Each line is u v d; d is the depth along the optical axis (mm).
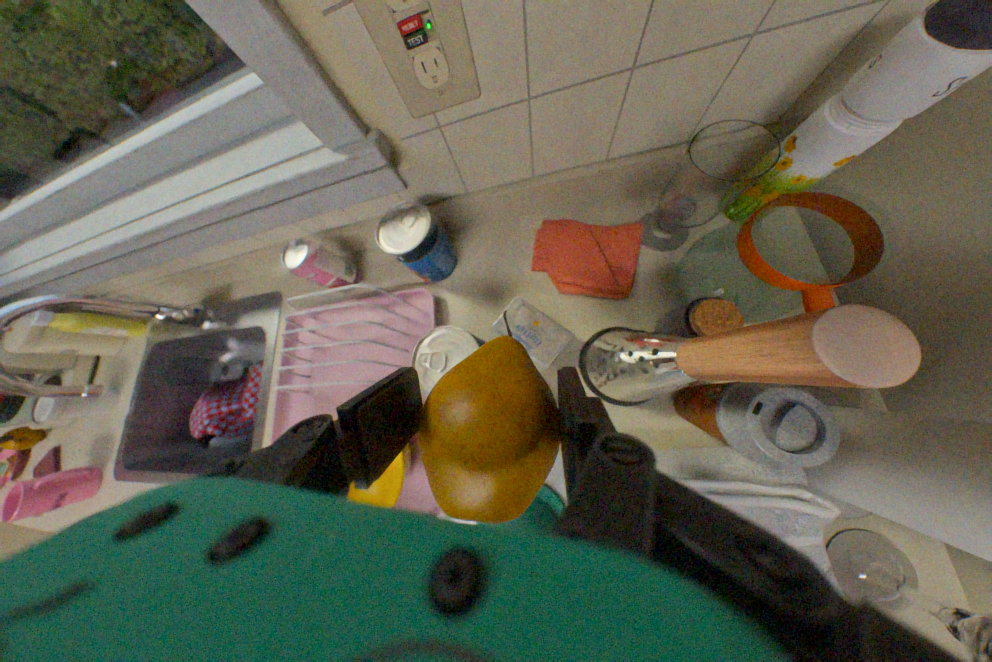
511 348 112
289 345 450
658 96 247
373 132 259
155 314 459
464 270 408
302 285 493
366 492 332
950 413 219
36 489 441
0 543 1010
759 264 206
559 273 355
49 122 2760
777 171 251
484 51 202
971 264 198
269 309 497
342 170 275
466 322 385
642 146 306
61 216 424
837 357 74
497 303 380
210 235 393
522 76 222
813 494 208
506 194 355
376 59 201
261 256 458
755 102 257
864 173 258
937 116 204
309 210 361
